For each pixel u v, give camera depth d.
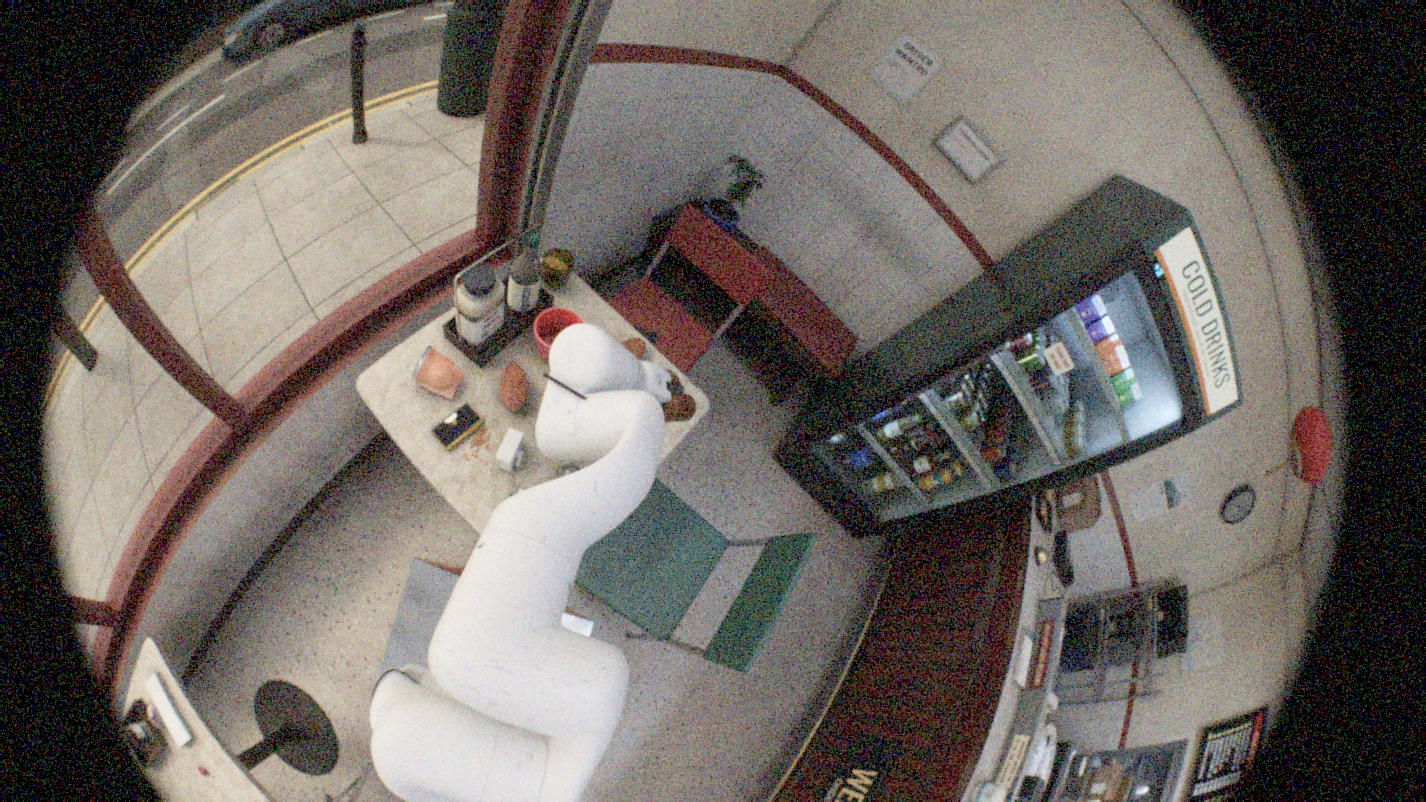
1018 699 0.866
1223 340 0.373
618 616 1.378
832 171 1.434
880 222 1.473
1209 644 0.700
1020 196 1.024
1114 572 1.592
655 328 1.336
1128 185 0.587
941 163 1.143
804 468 1.850
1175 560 1.171
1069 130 0.710
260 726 0.513
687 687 1.370
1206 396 0.485
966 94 0.884
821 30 0.985
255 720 0.517
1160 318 0.532
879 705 1.249
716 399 1.951
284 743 0.498
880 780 0.921
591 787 1.048
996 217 1.145
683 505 1.143
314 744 0.623
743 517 1.772
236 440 0.544
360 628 0.937
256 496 0.648
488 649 0.198
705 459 1.798
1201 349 0.453
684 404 0.761
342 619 0.913
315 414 0.757
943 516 1.500
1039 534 1.261
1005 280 1.089
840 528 2.002
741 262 1.191
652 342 1.308
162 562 0.300
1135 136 0.509
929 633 1.355
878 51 0.946
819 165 1.445
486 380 0.764
